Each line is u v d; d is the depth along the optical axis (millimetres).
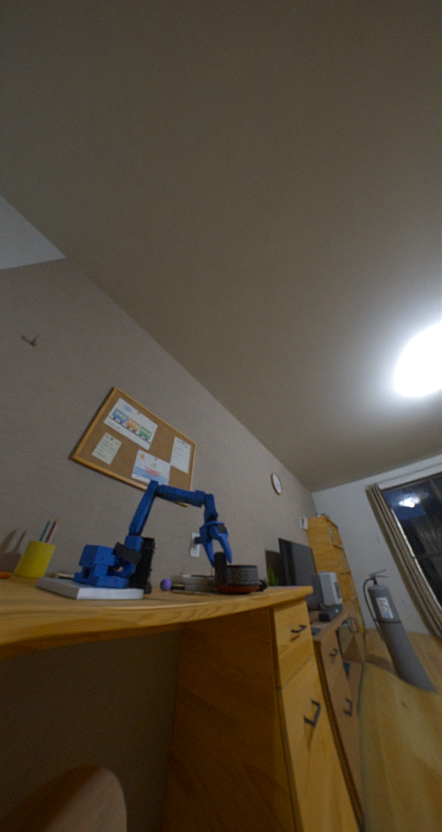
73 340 888
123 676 500
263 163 752
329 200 836
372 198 814
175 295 1250
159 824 461
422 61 620
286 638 561
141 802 446
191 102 646
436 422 2154
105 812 273
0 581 282
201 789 438
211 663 574
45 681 392
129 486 839
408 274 1052
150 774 468
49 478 600
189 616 314
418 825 658
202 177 795
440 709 1026
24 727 359
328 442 2521
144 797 451
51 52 617
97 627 209
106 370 993
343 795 474
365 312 1270
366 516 3078
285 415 2140
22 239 825
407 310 1222
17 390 611
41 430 635
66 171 768
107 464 785
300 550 1740
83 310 1010
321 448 2633
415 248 948
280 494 2366
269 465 2470
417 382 1665
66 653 435
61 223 910
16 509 492
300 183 796
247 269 1124
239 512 1463
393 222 875
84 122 682
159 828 460
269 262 1088
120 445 874
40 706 377
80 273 1094
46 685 391
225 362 1651
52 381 733
